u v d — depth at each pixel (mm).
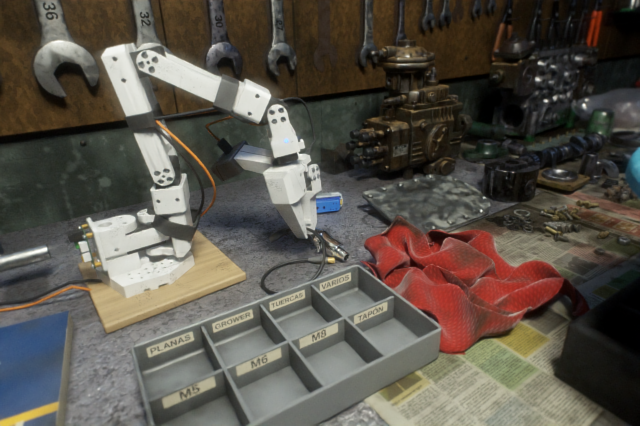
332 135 935
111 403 346
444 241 521
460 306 425
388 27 903
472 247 494
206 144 778
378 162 790
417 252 529
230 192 782
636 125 1171
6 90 575
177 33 673
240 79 756
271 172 476
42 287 506
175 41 675
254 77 770
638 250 551
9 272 540
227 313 395
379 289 437
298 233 523
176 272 492
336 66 862
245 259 555
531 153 803
